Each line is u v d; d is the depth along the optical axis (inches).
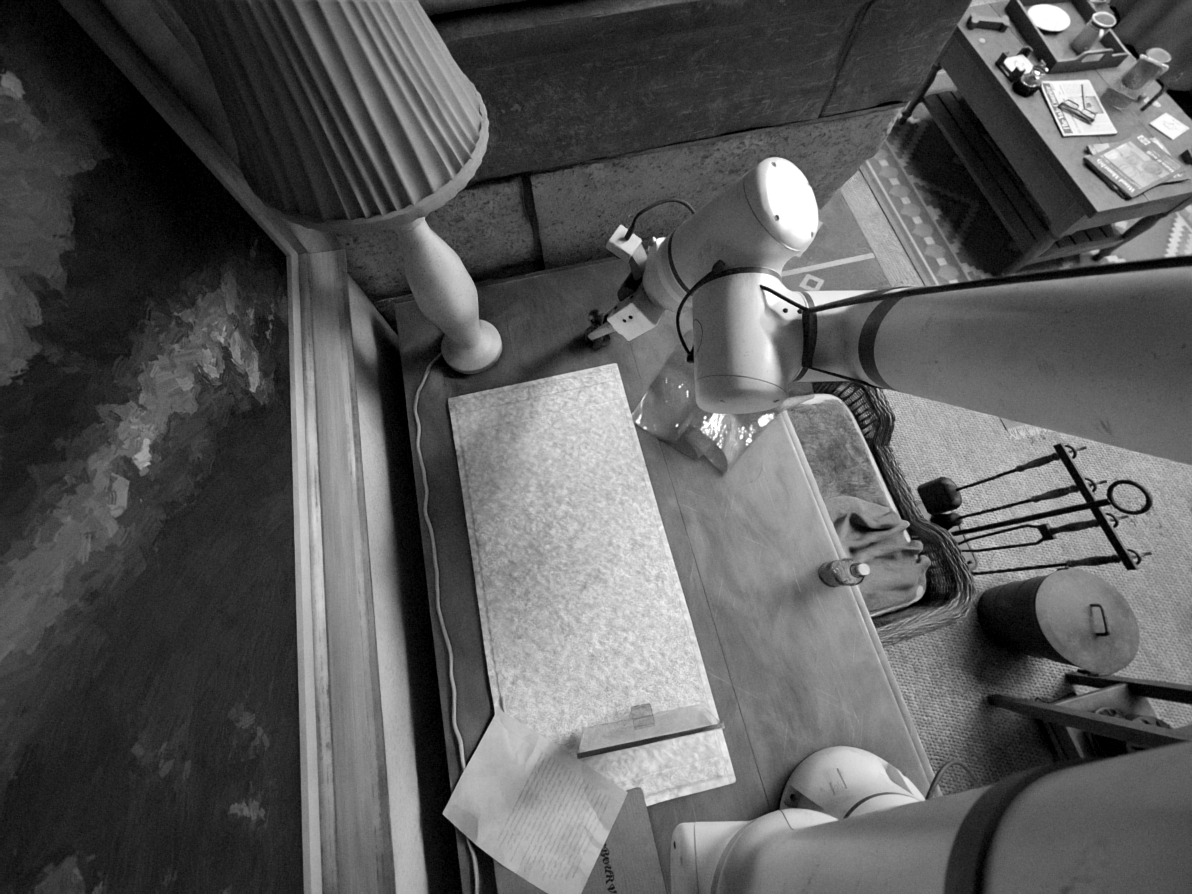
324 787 16.71
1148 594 64.53
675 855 18.12
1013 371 11.06
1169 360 8.02
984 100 76.29
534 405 31.99
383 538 29.22
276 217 22.35
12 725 9.04
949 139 85.43
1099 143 67.88
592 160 29.21
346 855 17.07
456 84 16.93
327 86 13.83
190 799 12.23
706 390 19.47
